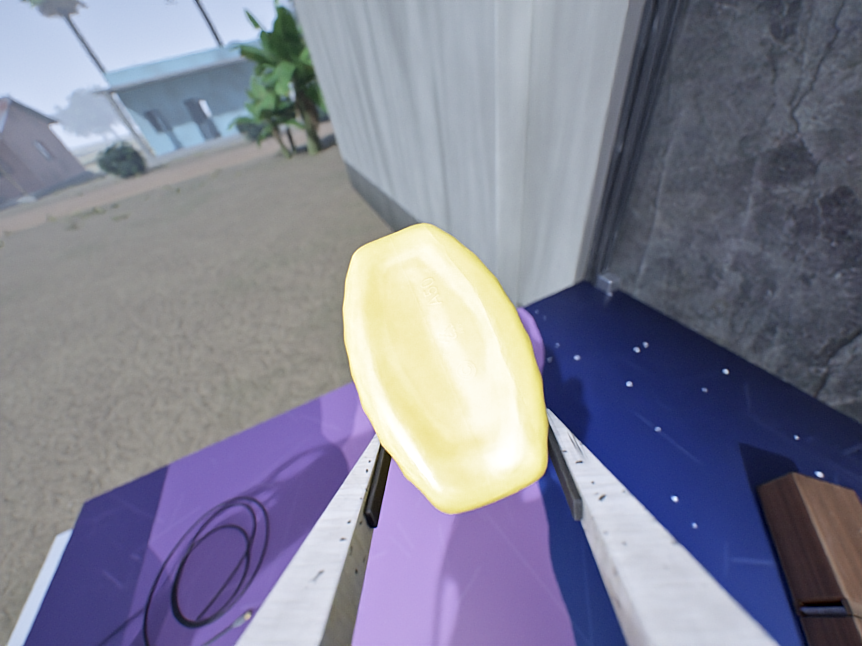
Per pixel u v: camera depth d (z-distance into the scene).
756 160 0.449
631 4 0.571
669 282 0.642
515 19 0.758
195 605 0.438
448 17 0.903
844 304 0.422
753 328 0.534
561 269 1.044
